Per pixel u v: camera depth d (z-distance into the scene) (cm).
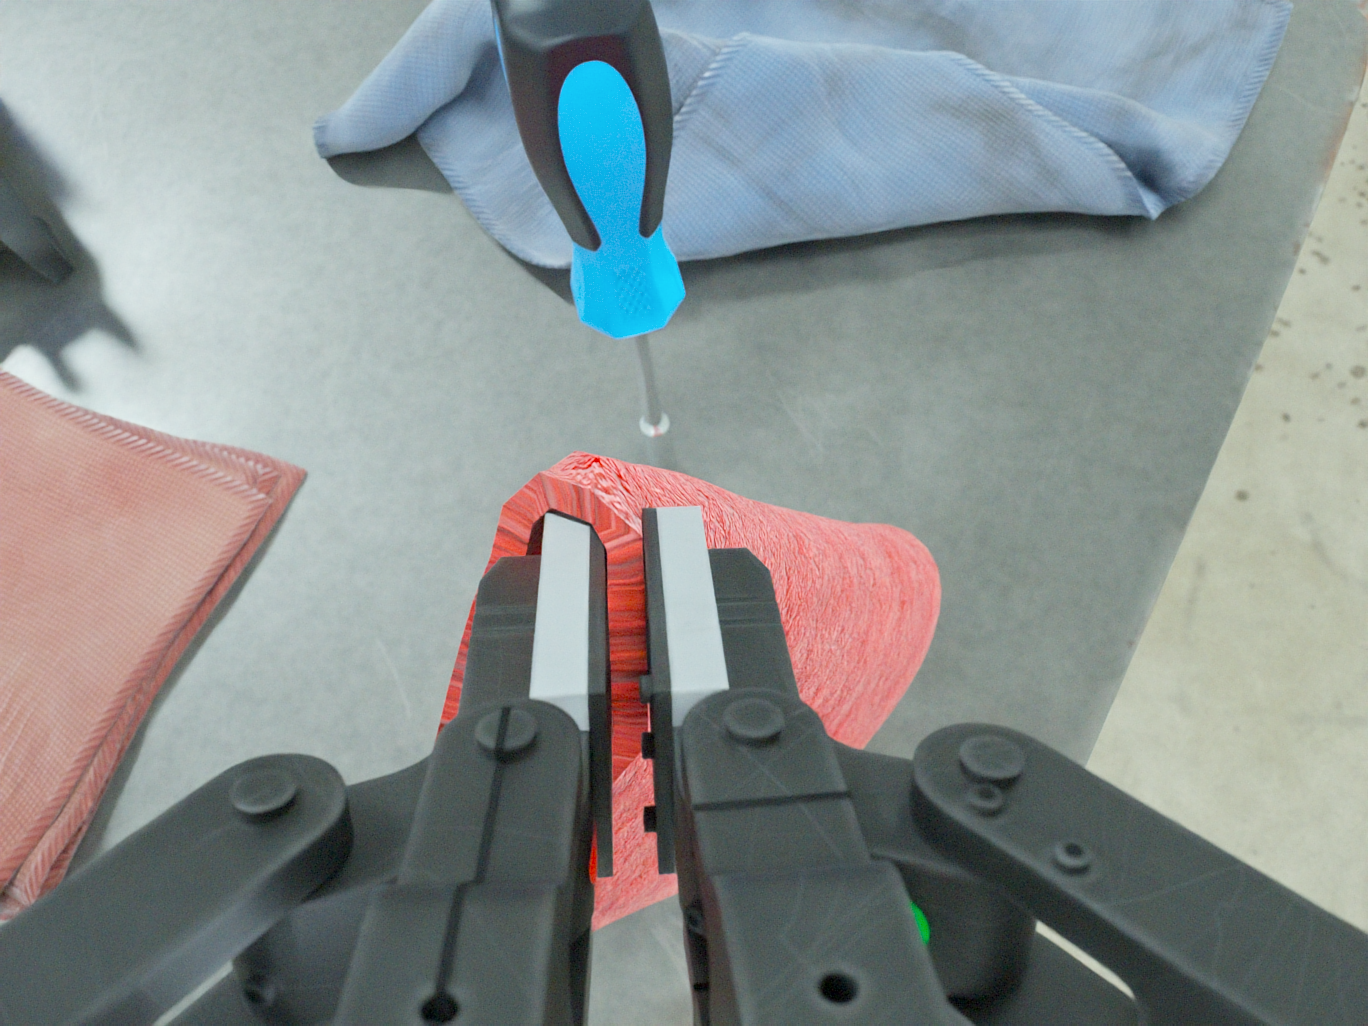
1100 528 41.6
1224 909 8.3
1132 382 43.6
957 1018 10.0
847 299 45.7
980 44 49.5
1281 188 46.3
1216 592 128.1
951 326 44.9
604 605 12.0
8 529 43.8
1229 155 47.0
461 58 45.6
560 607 11.9
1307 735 121.9
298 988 9.5
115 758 40.8
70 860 39.6
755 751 9.9
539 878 8.7
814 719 10.2
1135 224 46.1
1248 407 135.7
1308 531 129.9
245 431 45.3
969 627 40.7
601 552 12.9
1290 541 129.6
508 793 9.5
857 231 45.3
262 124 50.7
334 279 47.5
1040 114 44.4
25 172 50.7
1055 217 46.4
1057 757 9.8
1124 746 122.8
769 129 44.3
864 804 10.0
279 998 9.6
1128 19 49.5
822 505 42.6
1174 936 8.1
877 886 7.9
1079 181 44.1
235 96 51.4
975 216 45.4
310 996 9.6
